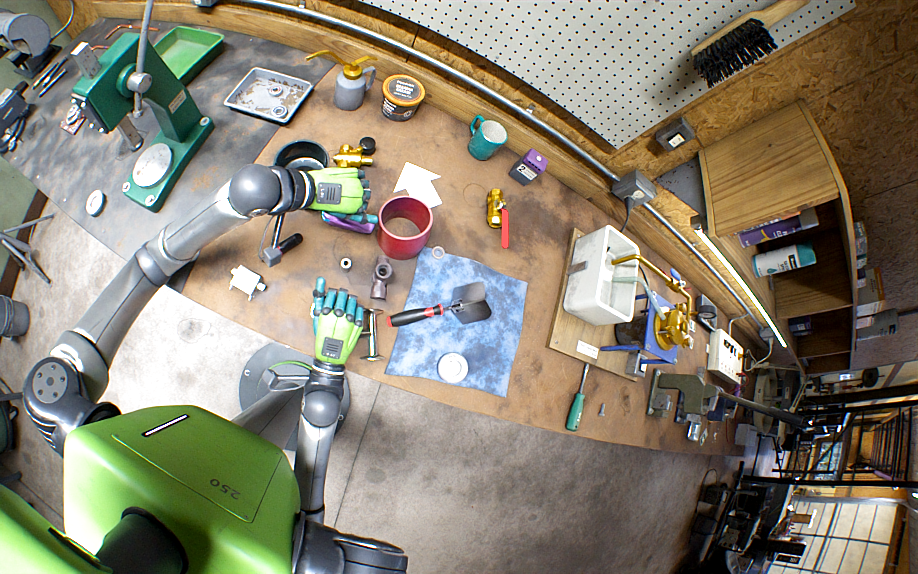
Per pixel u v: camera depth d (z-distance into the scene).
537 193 0.894
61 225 0.725
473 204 0.796
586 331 0.851
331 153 0.667
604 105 0.622
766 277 0.703
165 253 0.367
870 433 2.519
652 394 0.942
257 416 0.585
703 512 2.483
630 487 2.017
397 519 1.351
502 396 0.728
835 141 0.330
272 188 0.345
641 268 1.009
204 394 1.107
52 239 0.675
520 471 1.676
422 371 0.664
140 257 0.360
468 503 1.516
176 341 1.088
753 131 0.473
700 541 2.438
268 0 0.497
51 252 0.670
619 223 1.028
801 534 3.071
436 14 0.519
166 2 0.384
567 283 0.852
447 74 0.707
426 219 0.659
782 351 1.453
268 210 0.359
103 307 0.246
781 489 2.261
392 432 1.446
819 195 0.304
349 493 1.293
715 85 0.437
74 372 0.153
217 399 1.132
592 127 0.696
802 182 0.344
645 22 0.393
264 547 0.177
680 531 2.257
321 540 0.240
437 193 0.760
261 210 0.348
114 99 0.212
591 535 1.797
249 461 0.304
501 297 0.777
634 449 2.087
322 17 0.559
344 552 0.240
